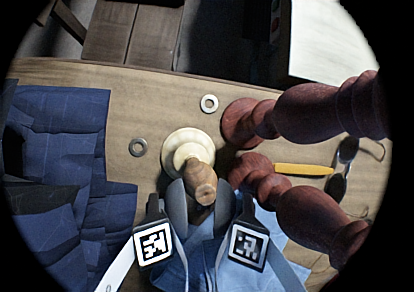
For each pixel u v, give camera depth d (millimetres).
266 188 184
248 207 98
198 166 119
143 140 247
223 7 1000
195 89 254
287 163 268
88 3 923
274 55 1039
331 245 89
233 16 1008
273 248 75
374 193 295
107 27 520
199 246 255
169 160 231
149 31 533
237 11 1009
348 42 277
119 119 246
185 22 983
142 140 247
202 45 997
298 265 279
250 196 111
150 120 250
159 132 251
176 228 103
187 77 253
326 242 98
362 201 291
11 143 120
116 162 247
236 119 244
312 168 265
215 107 255
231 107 250
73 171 144
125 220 220
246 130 233
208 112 254
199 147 202
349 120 82
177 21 540
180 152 200
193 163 129
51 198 94
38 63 230
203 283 245
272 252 76
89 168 150
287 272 63
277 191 175
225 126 251
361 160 287
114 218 210
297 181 274
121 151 247
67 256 66
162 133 252
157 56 539
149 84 248
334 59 275
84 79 239
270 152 268
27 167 136
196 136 239
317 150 276
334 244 87
